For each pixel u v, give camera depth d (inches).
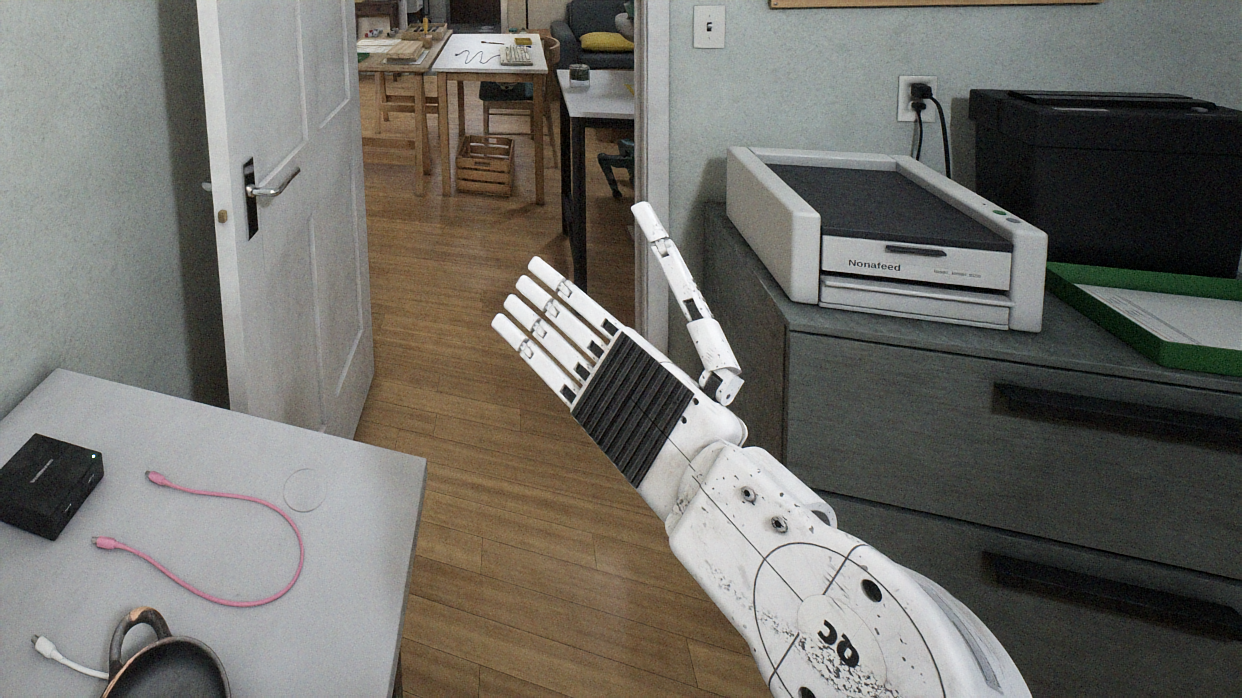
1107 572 36.56
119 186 45.41
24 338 36.44
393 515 27.13
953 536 39.08
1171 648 35.95
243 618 23.30
